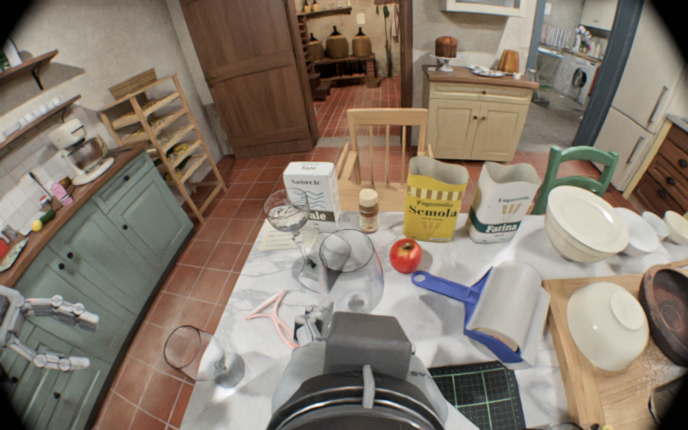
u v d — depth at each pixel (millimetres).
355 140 1030
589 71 2908
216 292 1489
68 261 863
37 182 907
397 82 4397
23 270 614
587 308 291
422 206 453
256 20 1703
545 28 3293
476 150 1982
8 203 748
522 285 320
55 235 799
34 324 649
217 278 1571
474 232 486
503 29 1513
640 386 202
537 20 1361
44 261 736
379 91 4029
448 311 406
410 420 60
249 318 436
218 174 2179
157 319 1361
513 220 439
